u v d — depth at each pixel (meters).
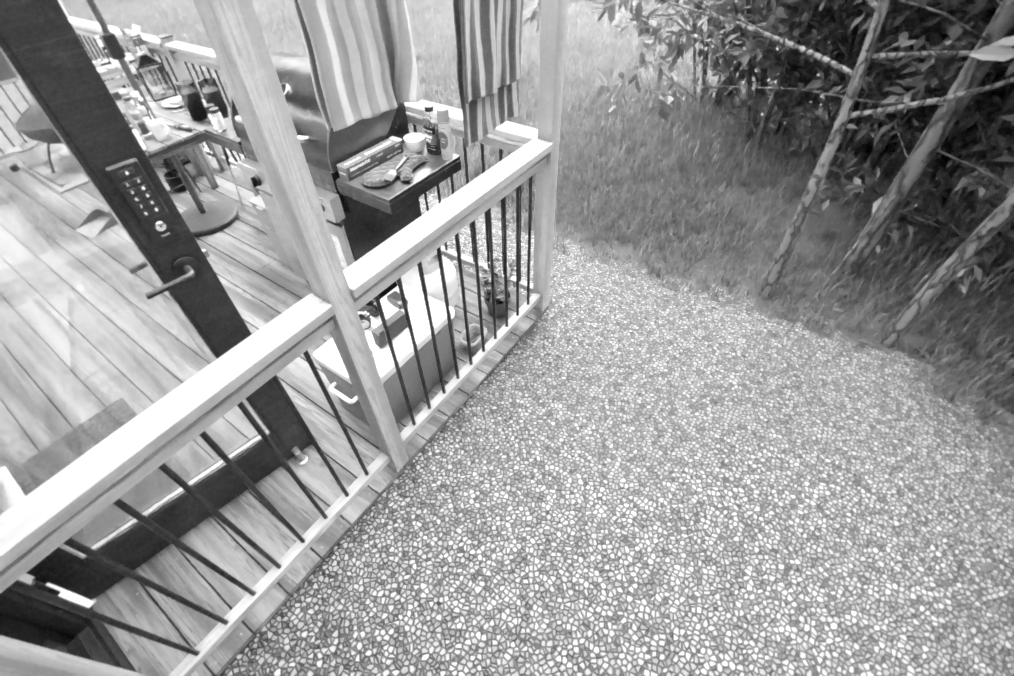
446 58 5.859
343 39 1.034
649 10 8.574
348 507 1.803
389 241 1.402
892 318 2.503
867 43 1.773
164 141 2.519
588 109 4.527
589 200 3.378
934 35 2.470
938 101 1.826
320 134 1.785
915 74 2.629
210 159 3.958
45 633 1.372
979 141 2.466
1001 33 1.788
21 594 1.311
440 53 5.969
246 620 1.535
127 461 0.910
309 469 1.919
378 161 1.918
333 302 1.222
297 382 2.239
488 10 1.343
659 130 4.192
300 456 1.916
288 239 2.423
